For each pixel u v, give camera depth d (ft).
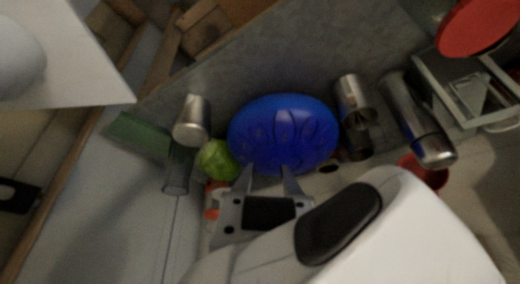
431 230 0.198
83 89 1.635
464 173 1.934
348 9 1.364
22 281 1.716
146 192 2.828
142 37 3.723
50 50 1.380
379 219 0.195
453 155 1.294
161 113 2.041
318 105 1.634
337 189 2.485
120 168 2.655
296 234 0.243
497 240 1.642
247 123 1.644
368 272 0.190
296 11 1.362
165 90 1.824
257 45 1.534
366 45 1.565
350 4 1.341
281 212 0.448
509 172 1.780
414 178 0.208
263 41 1.512
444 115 1.689
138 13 3.941
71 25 1.264
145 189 2.831
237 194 0.615
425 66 1.537
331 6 1.346
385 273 0.192
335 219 0.233
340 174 2.549
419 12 1.395
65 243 2.003
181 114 1.731
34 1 1.159
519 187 1.709
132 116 2.038
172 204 3.092
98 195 2.359
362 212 0.210
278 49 1.564
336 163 2.202
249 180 0.749
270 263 0.230
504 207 1.703
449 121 1.751
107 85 1.614
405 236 0.194
